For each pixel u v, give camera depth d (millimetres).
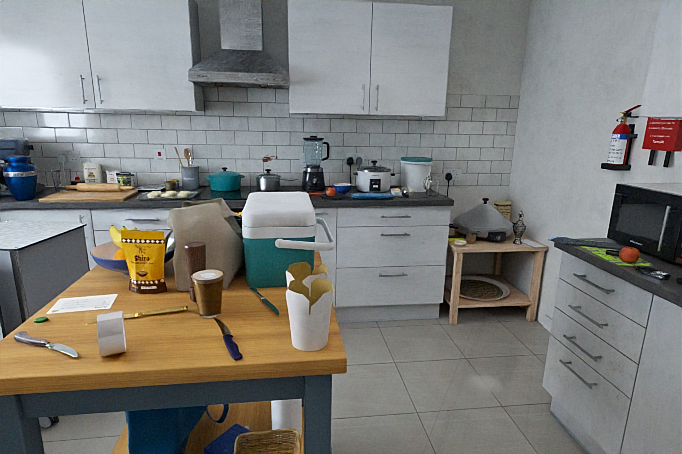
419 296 3033
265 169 3052
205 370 921
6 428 925
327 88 2839
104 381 896
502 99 3343
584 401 1828
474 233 3044
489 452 1898
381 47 2821
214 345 1003
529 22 3214
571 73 2753
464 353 2699
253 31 2770
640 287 1482
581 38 2658
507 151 3454
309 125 3195
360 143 3280
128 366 913
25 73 2585
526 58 3258
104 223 2619
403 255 2938
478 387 2357
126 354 959
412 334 2923
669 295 1371
